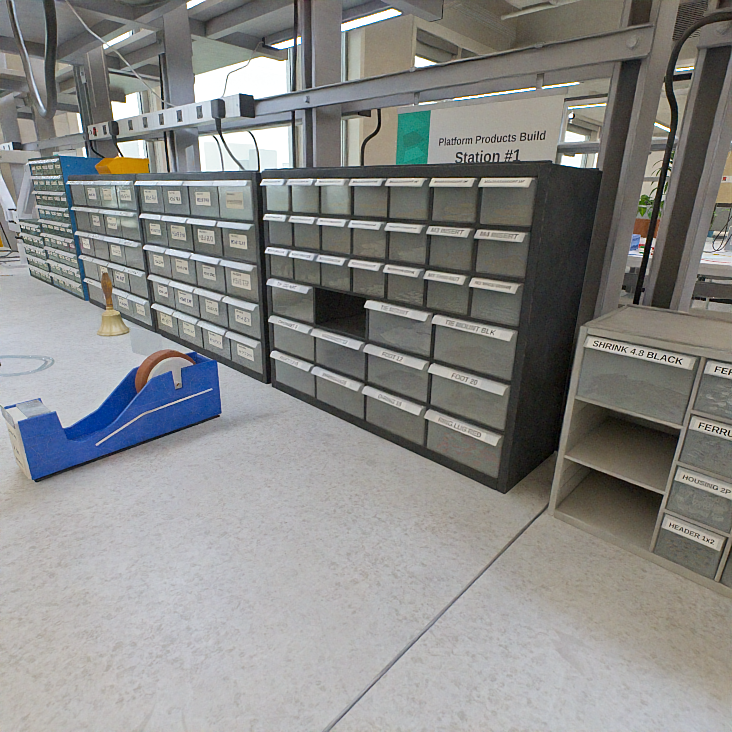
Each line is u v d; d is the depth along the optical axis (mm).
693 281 609
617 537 531
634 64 583
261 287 894
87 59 1585
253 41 1388
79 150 3428
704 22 480
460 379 616
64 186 1508
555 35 6638
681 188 579
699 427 442
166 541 526
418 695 370
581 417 565
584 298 687
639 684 383
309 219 747
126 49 1552
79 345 1172
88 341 1204
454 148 735
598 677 387
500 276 556
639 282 611
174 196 1039
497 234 536
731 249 3780
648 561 514
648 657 405
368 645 410
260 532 543
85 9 1089
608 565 507
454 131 729
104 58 1619
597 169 589
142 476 644
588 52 581
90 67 1597
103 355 1106
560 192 520
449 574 489
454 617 440
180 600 451
